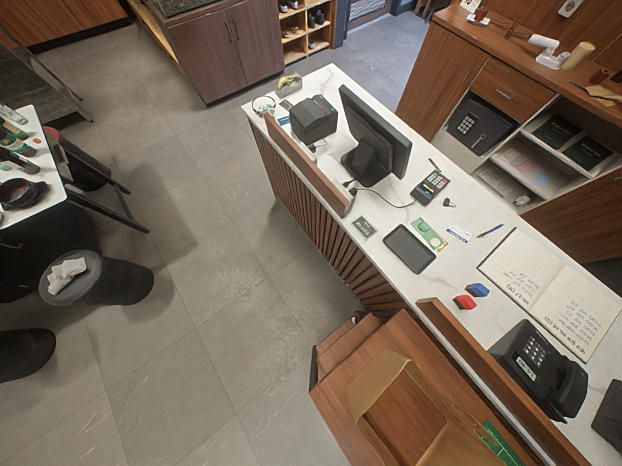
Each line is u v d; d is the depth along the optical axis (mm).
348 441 586
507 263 767
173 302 1594
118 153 2122
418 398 623
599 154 1343
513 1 1363
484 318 706
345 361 657
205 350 1476
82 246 1561
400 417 606
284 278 1664
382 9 2996
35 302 1592
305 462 1261
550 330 685
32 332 1419
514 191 1854
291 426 1323
